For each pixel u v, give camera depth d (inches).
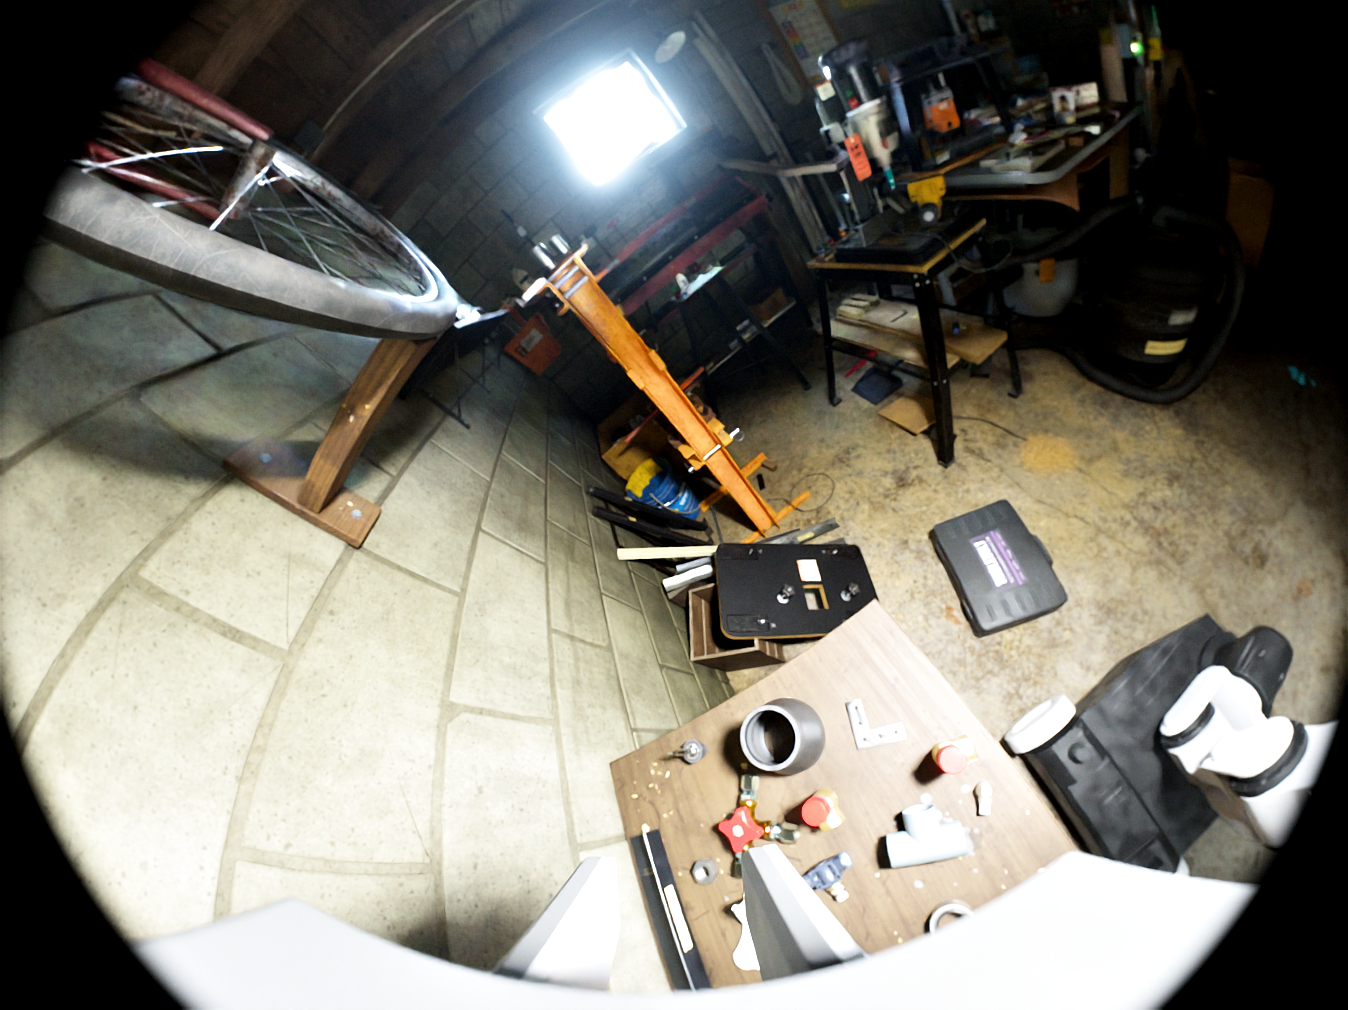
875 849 9.47
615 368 96.28
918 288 30.07
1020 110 24.12
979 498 38.55
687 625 50.37
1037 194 19.29
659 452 76.11
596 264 75.37
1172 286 13.28
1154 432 22.79
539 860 11.41
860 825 10.44
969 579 31.71
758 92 54.81
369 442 20.47
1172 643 12.70
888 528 45.68
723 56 48.30
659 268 67.92
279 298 4.68
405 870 7.24
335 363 20.93
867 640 15.09
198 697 5.00
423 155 47.69
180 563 6.30
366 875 6.03
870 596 40.98
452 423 32.63
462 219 59.31
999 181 21.42
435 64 26.94
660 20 39.51
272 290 4.42
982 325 33.64
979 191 25.75
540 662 21.89
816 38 45.62
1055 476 32.06
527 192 60.67
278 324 16.42
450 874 8.25
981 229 26.64
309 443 15.44
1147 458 22.94
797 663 16.67
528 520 33.71
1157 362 20.82
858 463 55.00
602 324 30.55
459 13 17.39
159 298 6.78
